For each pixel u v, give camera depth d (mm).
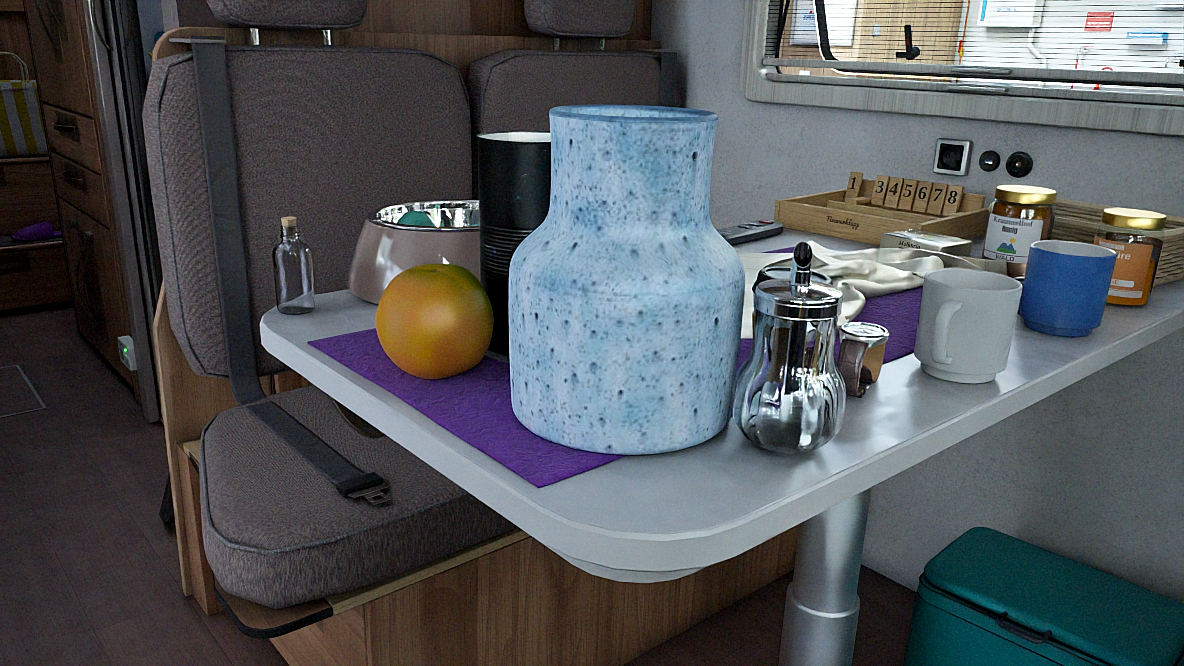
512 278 650
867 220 1355
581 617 1429
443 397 730
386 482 1201
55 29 2475
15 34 3450
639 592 1511
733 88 1878
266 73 1373
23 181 3414
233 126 1362
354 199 1522
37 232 3343
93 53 2144
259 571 1057
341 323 917
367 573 1121
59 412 2489
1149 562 1419
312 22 1412
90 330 2913
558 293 607
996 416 773
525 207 762
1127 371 1390
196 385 1561
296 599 1085
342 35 1533
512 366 675
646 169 595
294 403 1450
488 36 1719
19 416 2457
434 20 1675
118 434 2363
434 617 1225
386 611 1167
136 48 2303
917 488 1719
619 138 588
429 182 1608
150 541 1871
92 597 1682
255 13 1347
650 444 630
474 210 1139
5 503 2006
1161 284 1162
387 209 1079
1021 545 1447
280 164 1424
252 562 1059
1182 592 1390
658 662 1545
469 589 1254
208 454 1283
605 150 594
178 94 1302
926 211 1491
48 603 1661
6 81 3415
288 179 1439
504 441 652
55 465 2186
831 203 1558
